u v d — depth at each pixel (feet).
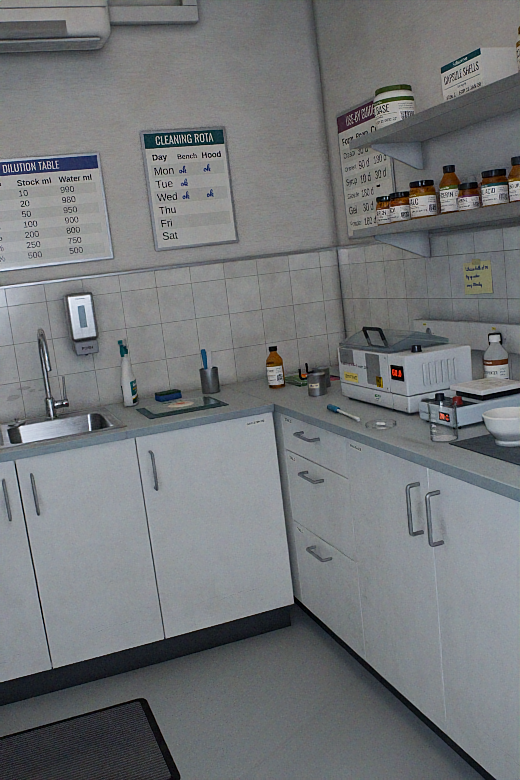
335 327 11.343
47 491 8.239
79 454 8.314
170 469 8.692
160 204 10.243
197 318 10.597
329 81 10.607
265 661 8.910
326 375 9.585
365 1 9.373
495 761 5.833
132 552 8.648
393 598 7.048
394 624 7.115
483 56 6.581
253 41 10.446
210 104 10.343
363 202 10.253
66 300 9.674
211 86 10.318
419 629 6.668
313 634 9.425
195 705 8.152
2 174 9.508
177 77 10.145
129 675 8.940
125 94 9.938
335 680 8.323
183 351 10.582
